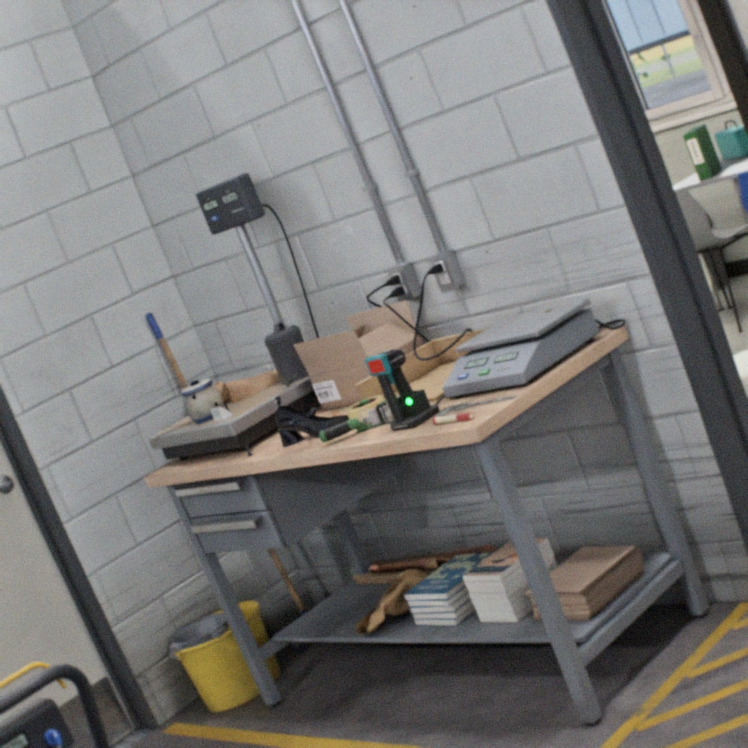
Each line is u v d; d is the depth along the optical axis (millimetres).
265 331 5011
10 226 4805
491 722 3951
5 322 4744
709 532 4023
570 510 4367
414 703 4296
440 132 4103
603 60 3749
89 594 4827
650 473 3966
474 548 4552
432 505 4795
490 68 3886
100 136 5094
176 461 4601
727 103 8132
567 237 3950
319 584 5408
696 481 3985
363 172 4344
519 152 3939
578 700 3668
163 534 5066
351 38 4183
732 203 8294
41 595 4802
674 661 3852
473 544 4730
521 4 3730
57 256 4914
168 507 5097
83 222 5004
